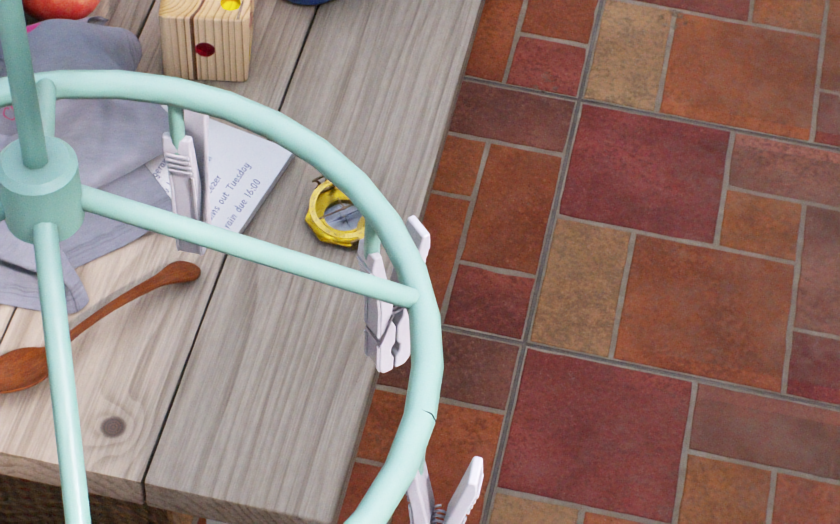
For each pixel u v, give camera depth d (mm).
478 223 2484
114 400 1371
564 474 2241
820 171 2574
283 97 1577
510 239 2469
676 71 2683
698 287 2434
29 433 1349
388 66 1602
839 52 2724
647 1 2772
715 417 2305
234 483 1331
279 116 611
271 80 1584
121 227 1470
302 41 1617
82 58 1476
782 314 2412
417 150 1542
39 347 1387
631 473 2247
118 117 1489
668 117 2627
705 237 2488
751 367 2356
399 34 1627
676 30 2736
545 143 2581
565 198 2519
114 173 1479
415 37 1626
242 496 1325
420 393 544
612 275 2439
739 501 2230
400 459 529
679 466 2258
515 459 2251
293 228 1483
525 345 2363
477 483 558
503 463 2247
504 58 2682
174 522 2003
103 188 1486
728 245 2481
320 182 1515
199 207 673
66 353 491
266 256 534
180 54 1555
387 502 521
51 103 582
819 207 2533
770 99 2657
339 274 549
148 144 1488
